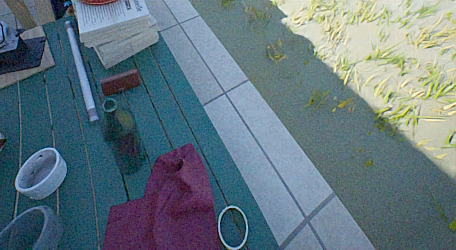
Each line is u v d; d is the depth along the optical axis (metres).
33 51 0.998
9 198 0.734
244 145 0.927
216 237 0.670
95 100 0.890
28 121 0.847
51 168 0.747
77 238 0.678
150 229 0.666
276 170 0.881
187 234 0.672
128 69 0.972
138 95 0.904
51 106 0.877
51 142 0.806
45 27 1.103
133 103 0.884
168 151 0.788
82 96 0.900
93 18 0.870
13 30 0.943
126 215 0.693
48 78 0.945
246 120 0.986
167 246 0.651
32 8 2.175
